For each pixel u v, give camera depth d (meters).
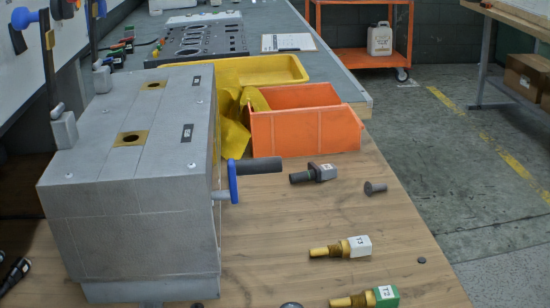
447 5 3.783
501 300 1.462
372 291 0.389
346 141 0.664
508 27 3.733
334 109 0.635
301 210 0.543
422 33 3.892
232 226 0.519
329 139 0.658
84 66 1.183
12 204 0.564
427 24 3.855
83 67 1.174
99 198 0.342
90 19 0.477
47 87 0.360
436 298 0.399
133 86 0.535
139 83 0.544
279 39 1.292
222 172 0.631
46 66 0.351
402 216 0.522
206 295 0.411
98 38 1.461
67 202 0.341
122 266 0.378
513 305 1.429
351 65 3.412
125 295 0.402
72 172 0.348
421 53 3.984
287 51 1.171
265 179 0.611
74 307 0.398
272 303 0.409
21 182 0.619
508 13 2.473
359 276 0.436
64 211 0.345
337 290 0.421
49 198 0.337
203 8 1.898
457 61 4.058
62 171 0.350
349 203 0.552
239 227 0.517
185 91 0.507
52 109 0.370
